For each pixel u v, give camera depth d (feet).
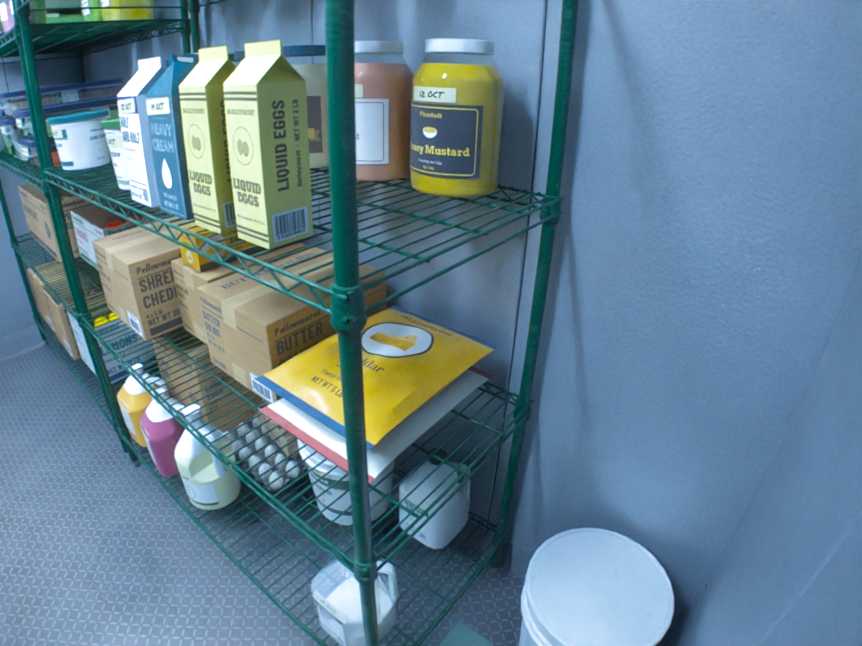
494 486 4.077
